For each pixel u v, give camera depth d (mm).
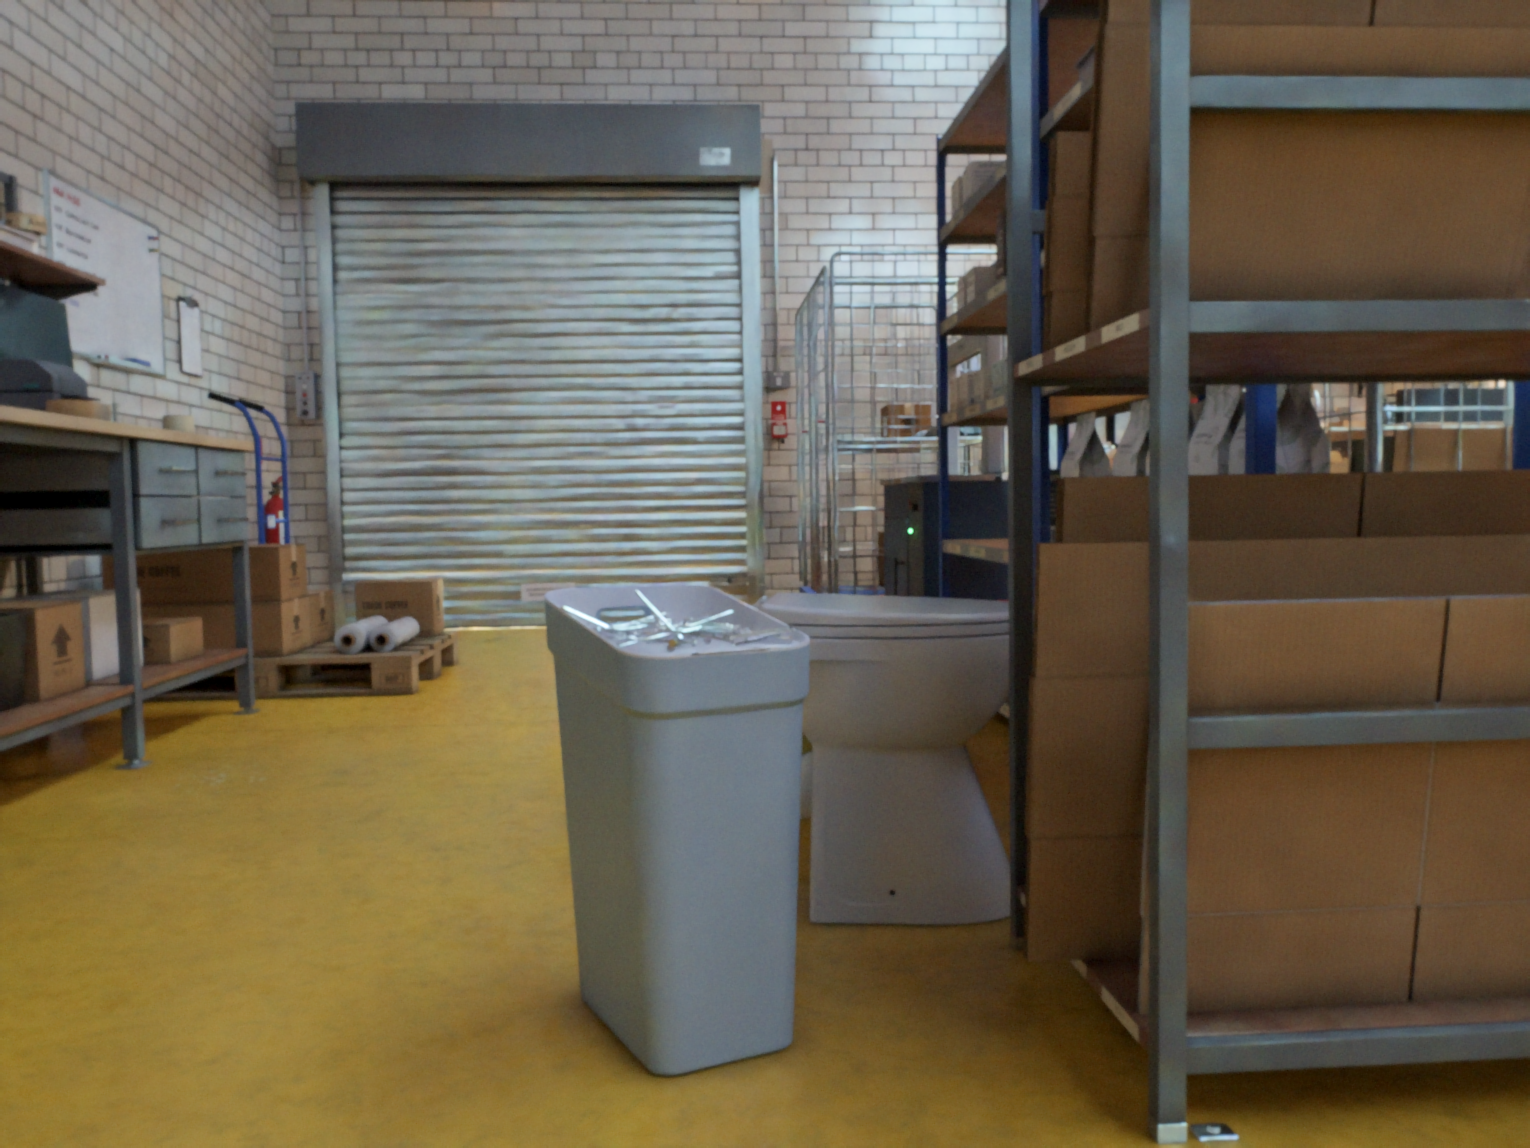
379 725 3855
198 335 5567
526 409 6875
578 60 6837
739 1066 1476
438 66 6786
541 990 1718
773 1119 1347
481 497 6877
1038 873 1504
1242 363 1630
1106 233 1454
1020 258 1777
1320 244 1311
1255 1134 1298
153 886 2229
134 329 4918
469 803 2815
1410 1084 1402
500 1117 1362
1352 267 1322
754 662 1444
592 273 6882
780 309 6998
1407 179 1293
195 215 5592
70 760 3389
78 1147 1313
